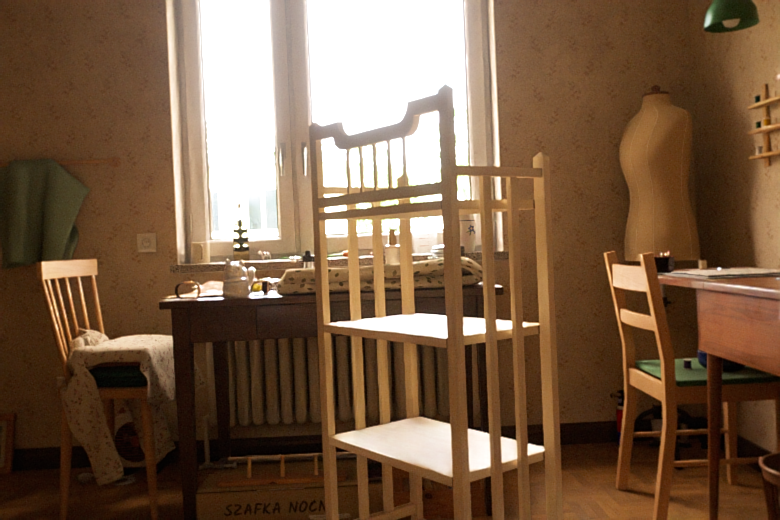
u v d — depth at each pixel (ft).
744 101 9.336
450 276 4.952
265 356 10.356
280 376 10.369
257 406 10.347
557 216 10.826
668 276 8.030
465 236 10.802
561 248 10.833
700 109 10.574
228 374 10.103
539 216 5.499
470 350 10.026
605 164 10.830
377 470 9.433
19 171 10.356
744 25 8.454
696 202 10.831
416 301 8.098
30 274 10.682
